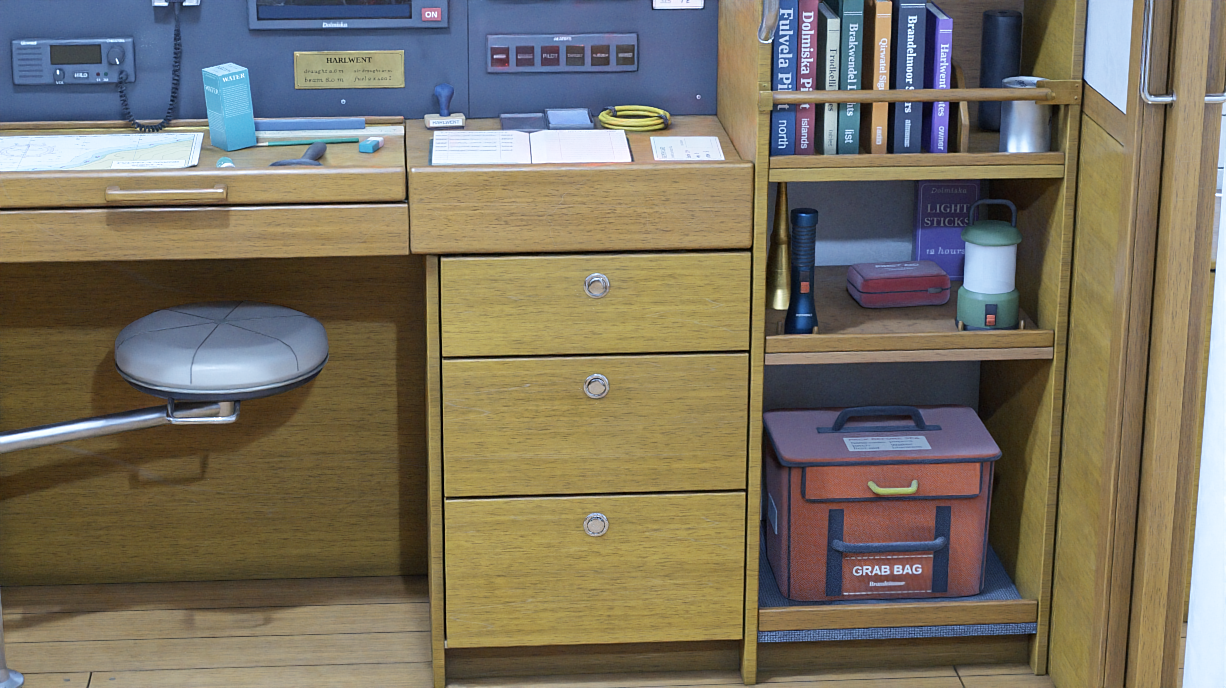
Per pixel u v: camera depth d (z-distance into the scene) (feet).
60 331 13.936
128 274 13.873
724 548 12.941
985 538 13.465
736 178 12.367
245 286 13.949
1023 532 13.492
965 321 12.983
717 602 13.027
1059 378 12.819
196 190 12.064
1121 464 11.901
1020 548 13.564
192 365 12.775
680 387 12.662
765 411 14.386
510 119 13.609
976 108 13.384
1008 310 12.927
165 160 12.732
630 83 13.692
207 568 14.421
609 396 12.645
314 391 14.162
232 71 12.850
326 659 13.457
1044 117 12.535
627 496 12.814
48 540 14.291
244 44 13.453
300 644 13.633
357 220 12.270
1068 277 12.662
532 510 12.791
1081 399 12.554
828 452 13.253
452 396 12.576
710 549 12.936
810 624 13.122
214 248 12.252
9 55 13.365
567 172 12.287
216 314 13.383
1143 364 11.761
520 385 12.589
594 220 12.370
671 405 12.687
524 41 13.548
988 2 13.220
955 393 14.451
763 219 12.440
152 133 13.313
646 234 12.413
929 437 13.475
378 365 14.148
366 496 14.372
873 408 13.539
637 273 12.468
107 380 14.042
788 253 13.347
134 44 13.404
